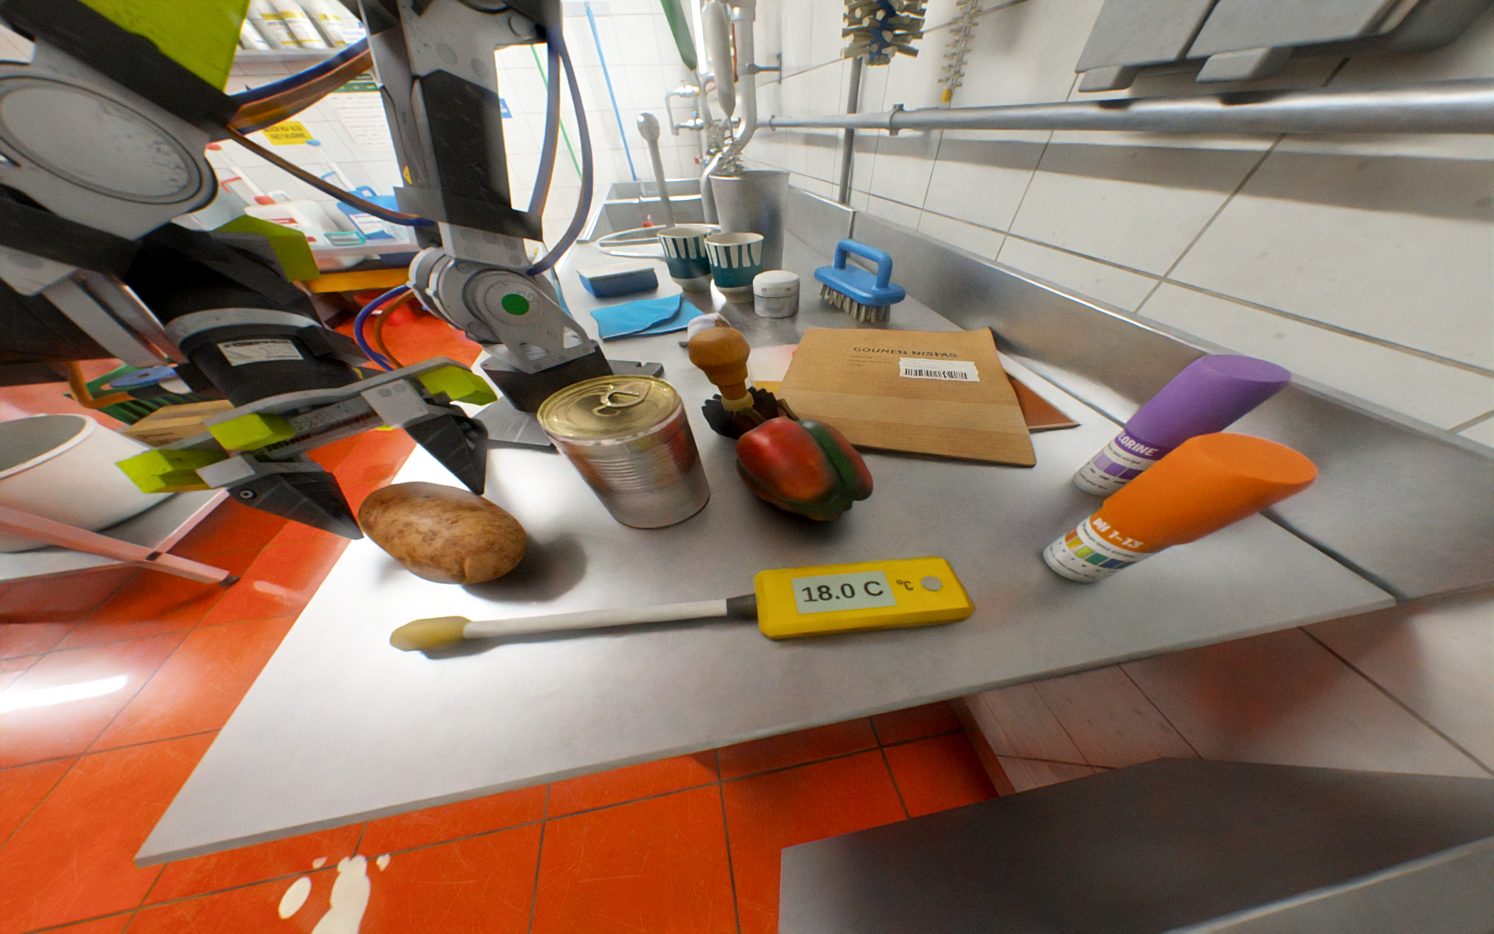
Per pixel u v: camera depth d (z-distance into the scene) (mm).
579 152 2416
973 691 191
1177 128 241
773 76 1000
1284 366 253
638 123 721
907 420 346
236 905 680
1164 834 226
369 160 2284
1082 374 366
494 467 326
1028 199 399
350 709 191
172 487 203
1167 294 305
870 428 339
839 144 752
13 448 1128
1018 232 419
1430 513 202
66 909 682
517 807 766
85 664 1006
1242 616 212
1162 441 227
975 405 359
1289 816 217
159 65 151
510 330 289
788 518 274
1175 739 385
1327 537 239
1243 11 200
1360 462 220
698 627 217
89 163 149
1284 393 242
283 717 190
